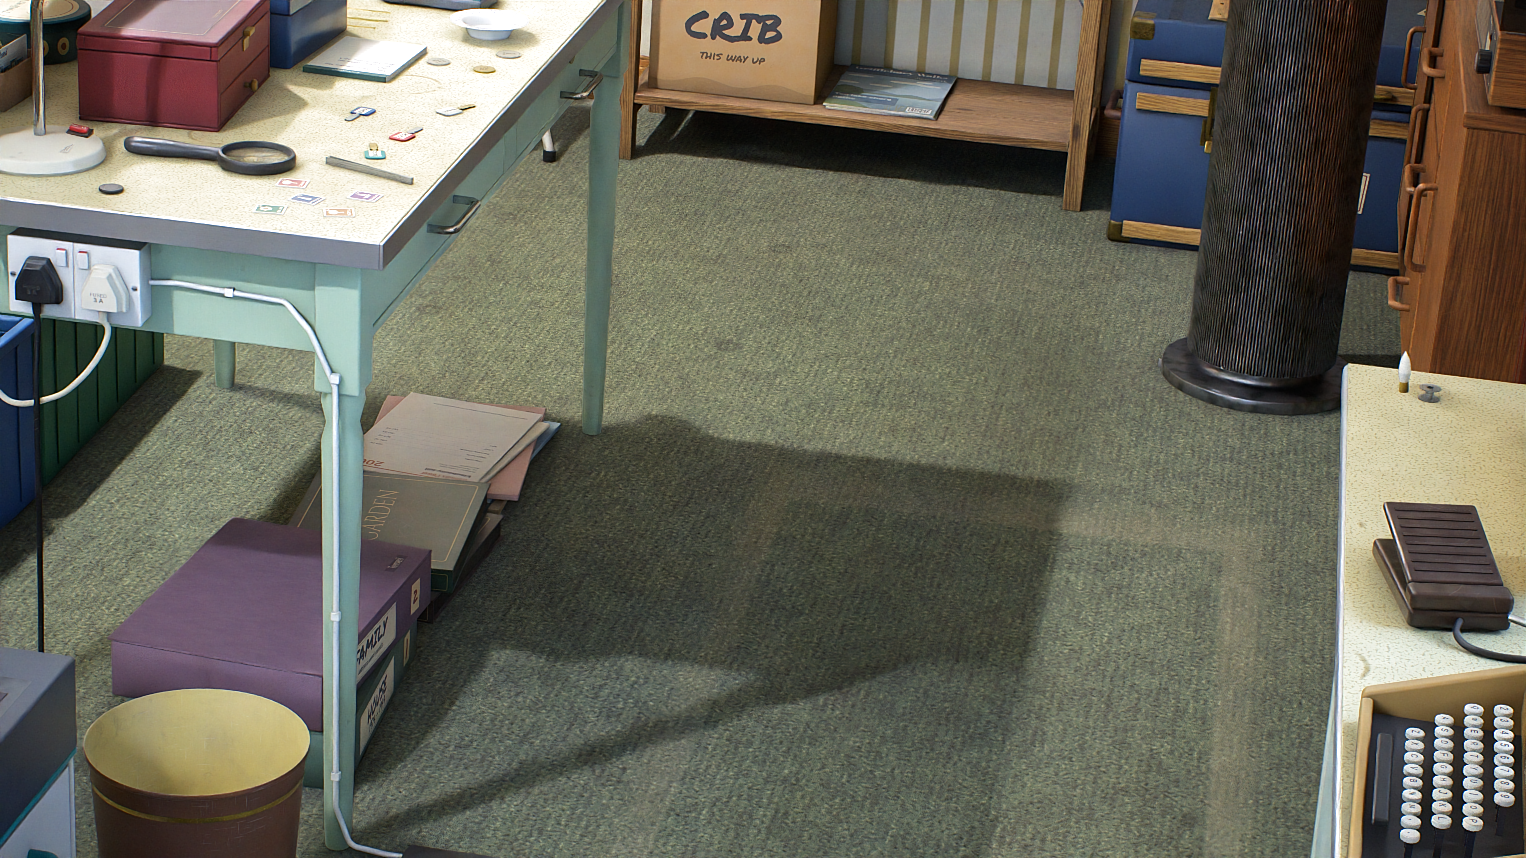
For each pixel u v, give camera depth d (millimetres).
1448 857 2135
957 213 5774
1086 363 5103
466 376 4883
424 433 4567
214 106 3489
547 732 3827
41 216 3254
